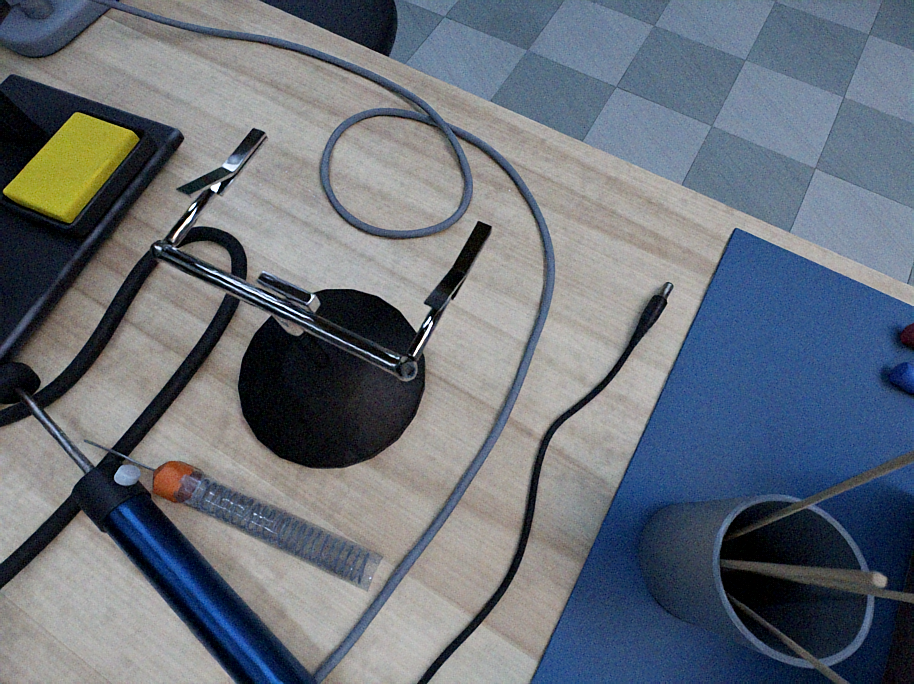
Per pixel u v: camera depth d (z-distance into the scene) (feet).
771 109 4.844
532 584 0.710
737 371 0.815
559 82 4.985
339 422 0.741
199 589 0.648
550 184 0.959
